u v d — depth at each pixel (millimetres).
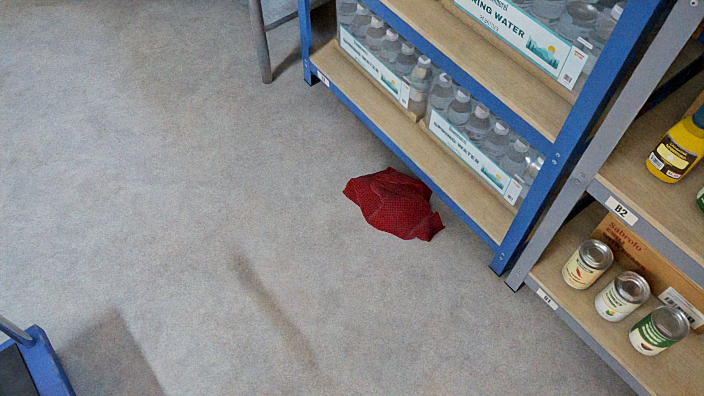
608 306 1229
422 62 1412
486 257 1491
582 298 1291
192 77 1840
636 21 755
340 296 1427
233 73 1851
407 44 1447
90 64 1868
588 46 949
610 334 1245
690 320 1238
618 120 869
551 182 1082
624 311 1209
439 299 1425
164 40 1934
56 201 1574
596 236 1349
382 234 1526
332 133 1717
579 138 959
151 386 1301
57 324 1380
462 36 1156
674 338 1132
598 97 877
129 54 1895
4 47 1909
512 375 1322
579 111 925
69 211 1557
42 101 1777
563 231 1387
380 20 1497
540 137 1043
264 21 1658
